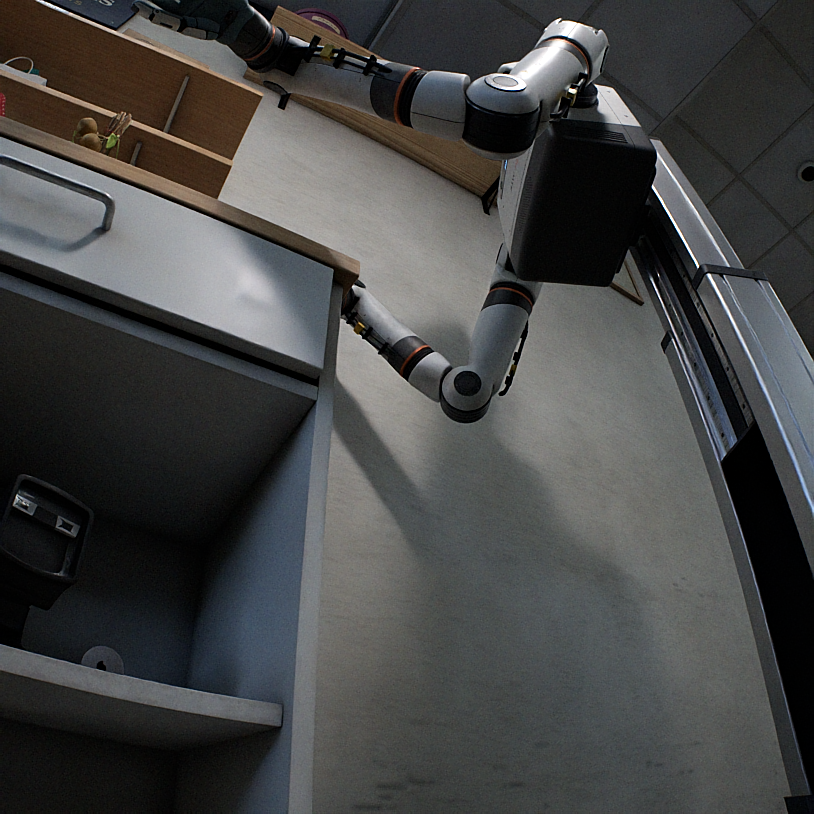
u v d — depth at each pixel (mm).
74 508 470
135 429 619
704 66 2171
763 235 3113
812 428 569
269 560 560
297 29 1615
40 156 527
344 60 668
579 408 1683
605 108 882
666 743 1153
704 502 1818
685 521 1685
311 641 445
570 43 741
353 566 1006
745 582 610
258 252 625
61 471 689
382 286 1489
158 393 572
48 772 572
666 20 2027
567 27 771
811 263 3255
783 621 582
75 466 680
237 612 605
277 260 635
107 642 703
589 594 1283
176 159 958
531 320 1810
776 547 642
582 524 1404
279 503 588
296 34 1628
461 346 1530
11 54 1027
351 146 1829
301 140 1689
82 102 861
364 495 1103
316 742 799
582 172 837
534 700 1044
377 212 1678
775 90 2401
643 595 1386
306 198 1529
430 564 1097
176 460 667
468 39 2154
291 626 458
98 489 723
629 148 807
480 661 1033
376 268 1519
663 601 1418
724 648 1459
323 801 750
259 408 593
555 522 1354
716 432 715
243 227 634
